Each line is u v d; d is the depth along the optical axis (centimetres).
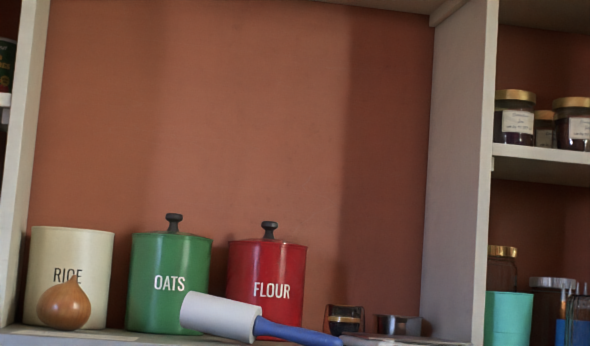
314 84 169.0
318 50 169.8
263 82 167.4
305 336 130.7
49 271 144.6
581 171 157.7
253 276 150.1
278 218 165.2
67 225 158.8
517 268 172.1
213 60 166.2
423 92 172.5
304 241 165.6
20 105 135.3
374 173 169.2
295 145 167.2
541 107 176.3
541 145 164.9
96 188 160.3
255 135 166.1
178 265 147.9
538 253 173.1
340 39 170.8
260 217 164.7
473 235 146.3
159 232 149.3
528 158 148.7
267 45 168.2
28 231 157.5
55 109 160.5
